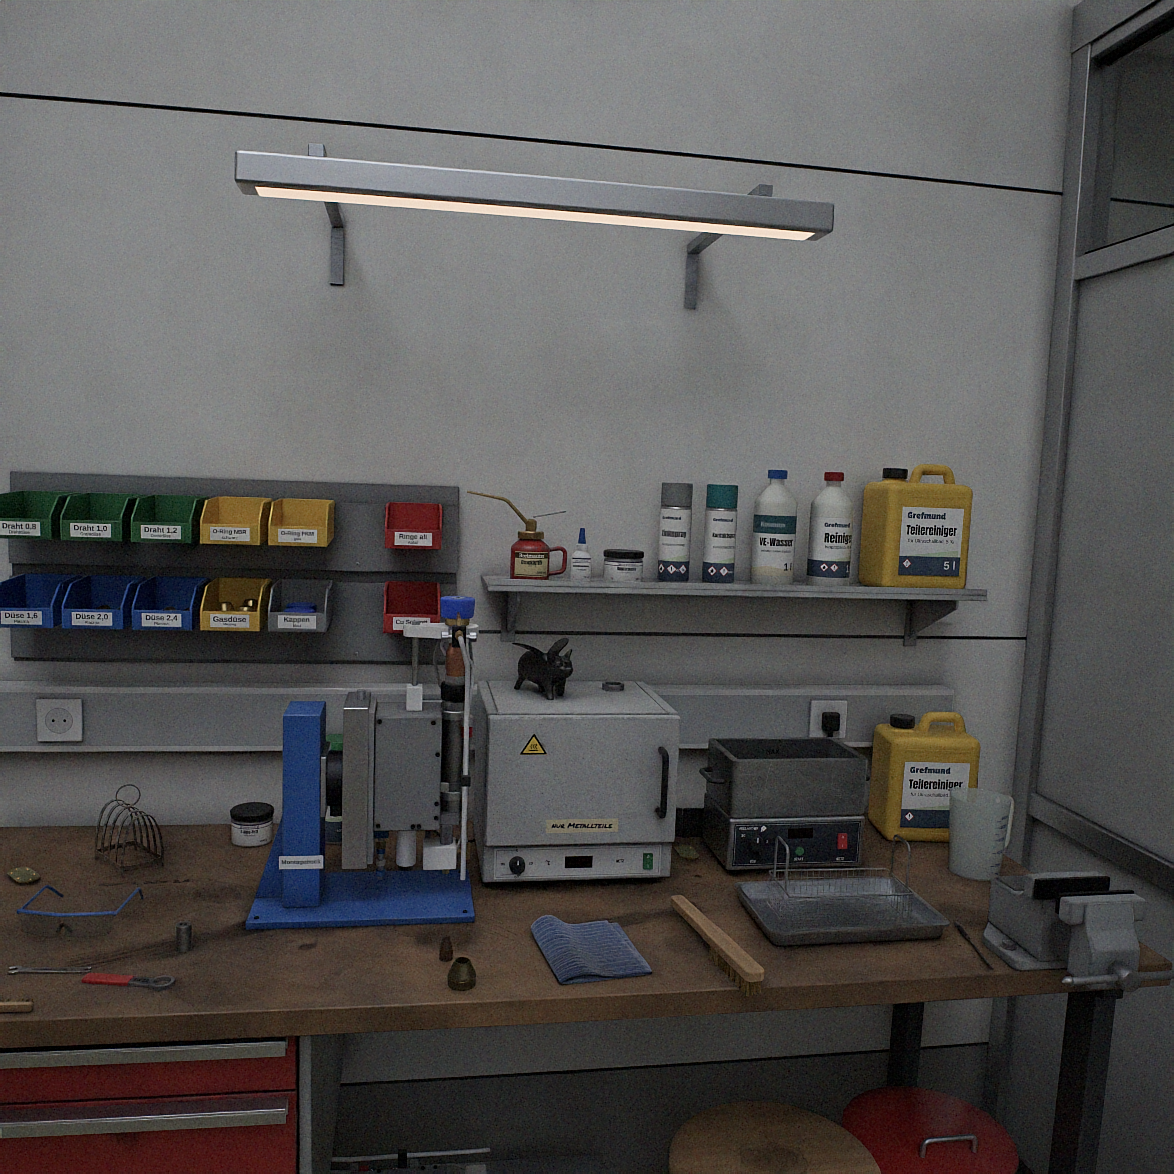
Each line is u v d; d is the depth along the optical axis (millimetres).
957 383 2223
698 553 2168
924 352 2202
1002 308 2221
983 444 2250
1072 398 2199
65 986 1378
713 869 1906
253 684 2022
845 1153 1671
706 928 1562
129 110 1883
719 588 1976
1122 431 2039
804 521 2199
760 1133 1718
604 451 2109
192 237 1928
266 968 1456
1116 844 2011
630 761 1756
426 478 2054
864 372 2184
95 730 1950
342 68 1938
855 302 2163
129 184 1898
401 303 2007
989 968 1540
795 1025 2336
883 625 2259
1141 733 1968
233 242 1941
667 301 2095
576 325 2069
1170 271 1911
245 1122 1365
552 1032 2237
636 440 2117
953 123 2154
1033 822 2308
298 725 1603
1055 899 1527
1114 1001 1632
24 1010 1304
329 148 1951
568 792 1743
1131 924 1440
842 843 1893
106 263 1907
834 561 2069
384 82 1954
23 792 1991
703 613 2185
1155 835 1923
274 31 1910
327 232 1968
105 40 1862
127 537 1833
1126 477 2025
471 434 2059
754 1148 1678
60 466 1935
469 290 2026
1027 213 2205
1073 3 2169
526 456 2083
